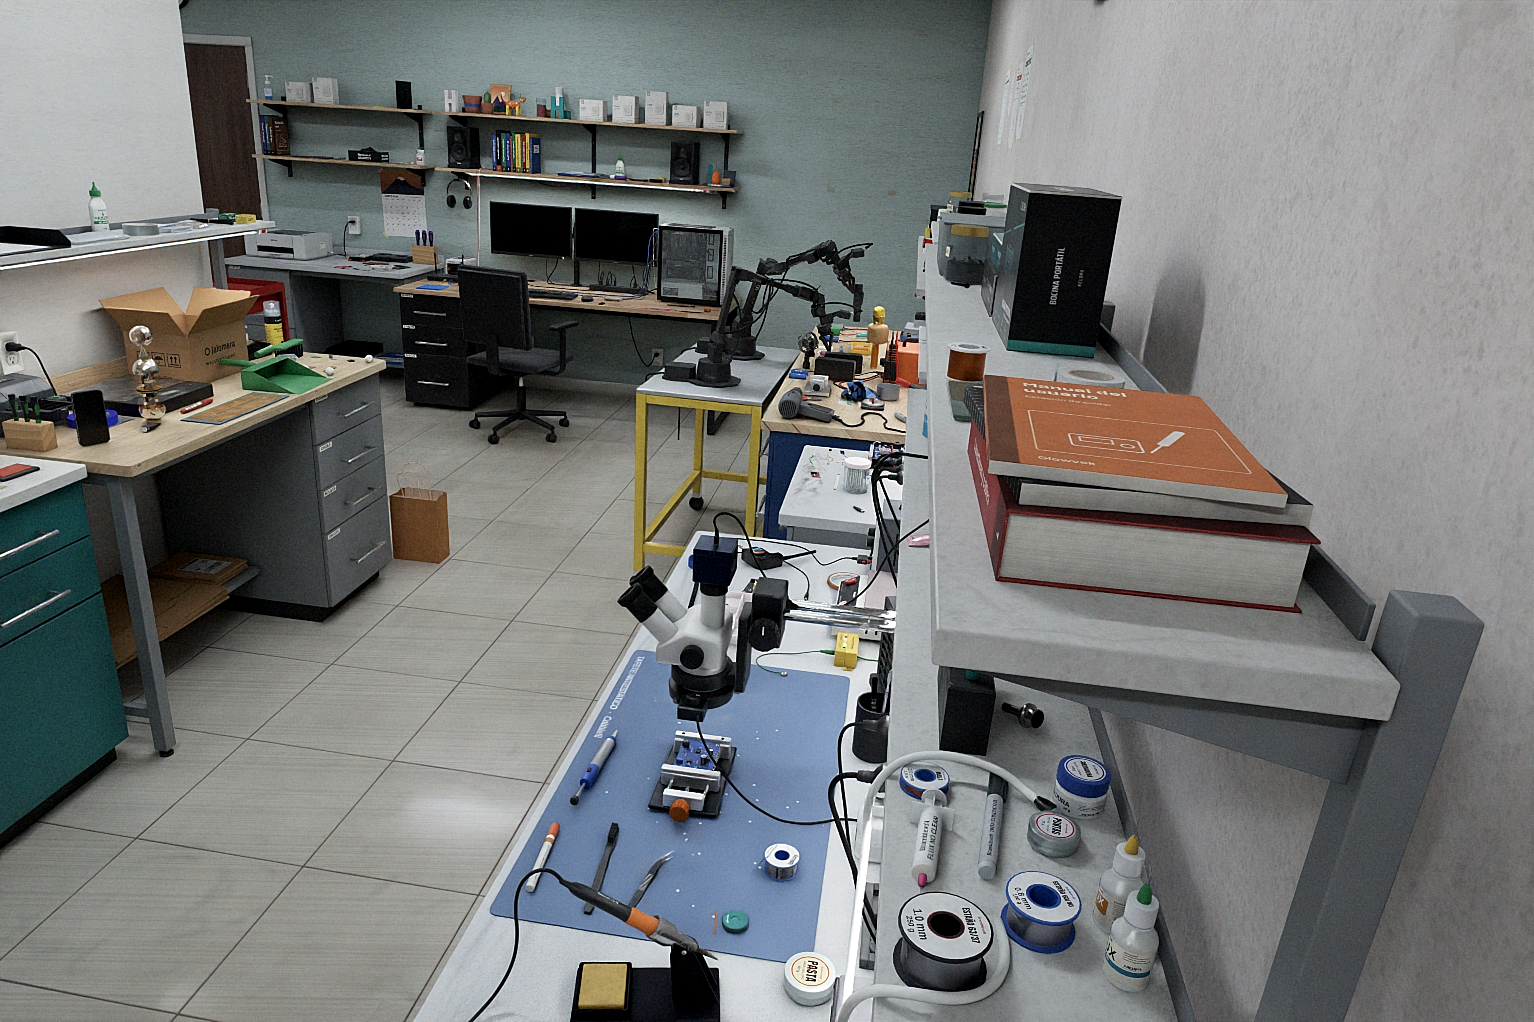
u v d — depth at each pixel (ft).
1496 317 1.727
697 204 20.785
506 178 21.168
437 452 17.981
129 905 7.539
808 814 4.957
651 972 3.928
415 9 20.266
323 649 11.277
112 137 10.351
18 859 7.905
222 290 11.300
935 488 2.157
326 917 7.568
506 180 21.182
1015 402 2.107
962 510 2.038
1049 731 3.278
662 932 3.687
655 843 4.685
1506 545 1.631
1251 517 1.687
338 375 11.318
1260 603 1.684
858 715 5.381
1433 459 1.881
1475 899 1.607
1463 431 1.792
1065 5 8.015
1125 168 5.003
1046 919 2.346
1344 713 1.489
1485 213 1.794
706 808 4.889
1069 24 7.657
